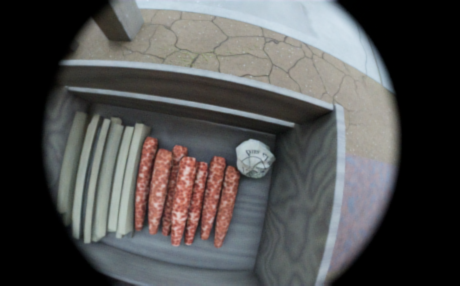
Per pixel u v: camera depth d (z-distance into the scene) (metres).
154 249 0.231
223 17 0.351
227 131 0.285
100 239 0.220
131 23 0.279
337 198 0.117
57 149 0.194
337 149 0.126
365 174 0.311
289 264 0.149
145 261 0.208
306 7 0.410
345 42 0.398
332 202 0.118
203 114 0.240
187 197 0.213
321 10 0.421
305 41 0.366
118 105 0.256
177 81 0.144
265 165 0.220
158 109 0.249
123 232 0.202
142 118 0.272
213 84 0.141
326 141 0.145
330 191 0.124
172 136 0.273
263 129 0.265
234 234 0.252
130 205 0.219
